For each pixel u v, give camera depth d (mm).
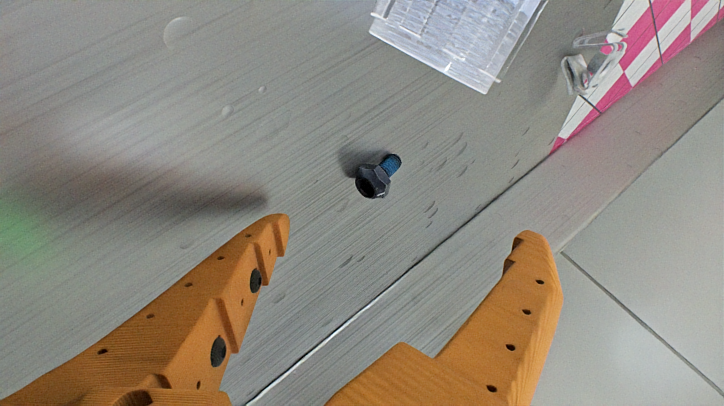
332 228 160
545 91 212
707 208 333
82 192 82
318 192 137
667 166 355
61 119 71
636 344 283
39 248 84
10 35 59
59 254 88
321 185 135
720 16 355
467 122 176
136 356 74
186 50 77
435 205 217
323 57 100
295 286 172
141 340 78
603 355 281
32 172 73
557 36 178
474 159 210
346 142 129
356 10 97
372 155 144
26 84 64
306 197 134
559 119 260
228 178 106
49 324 99
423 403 52
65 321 102
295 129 110
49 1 59
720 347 279
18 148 69
